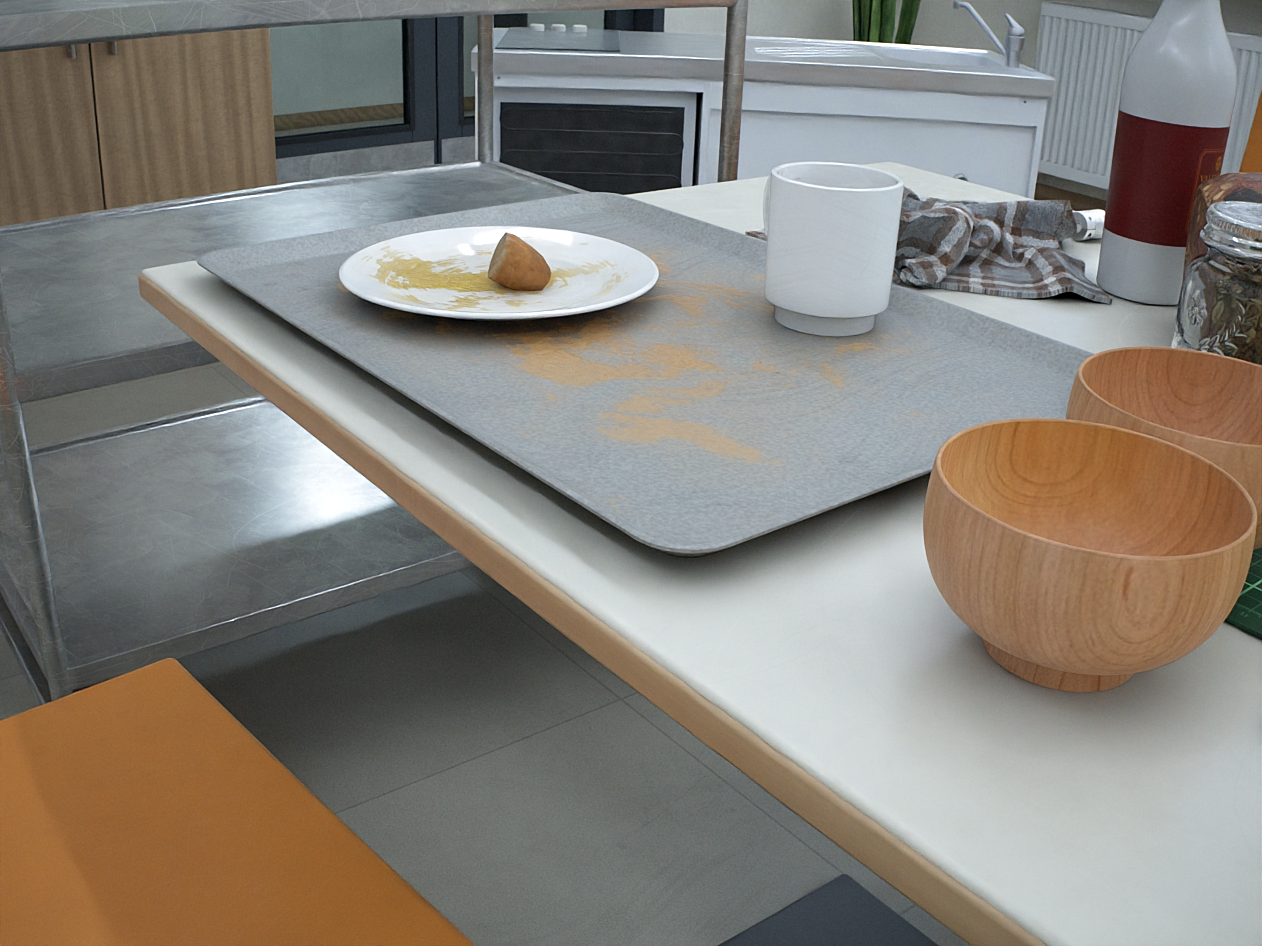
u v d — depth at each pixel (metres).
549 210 1.036
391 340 0.754
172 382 2.688
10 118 2.656
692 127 2.541
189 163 2.950
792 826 1.479
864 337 0.787
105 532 1.534
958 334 0.797
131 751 0.837
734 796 1.526
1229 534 0.456
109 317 1.293
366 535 1.552
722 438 0.637
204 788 0.807
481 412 0.658
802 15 4.757
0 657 1.725
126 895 0.714
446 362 0.723
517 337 0.765
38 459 1.717
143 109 2.833
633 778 1.553
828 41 2.859
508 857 1.417
